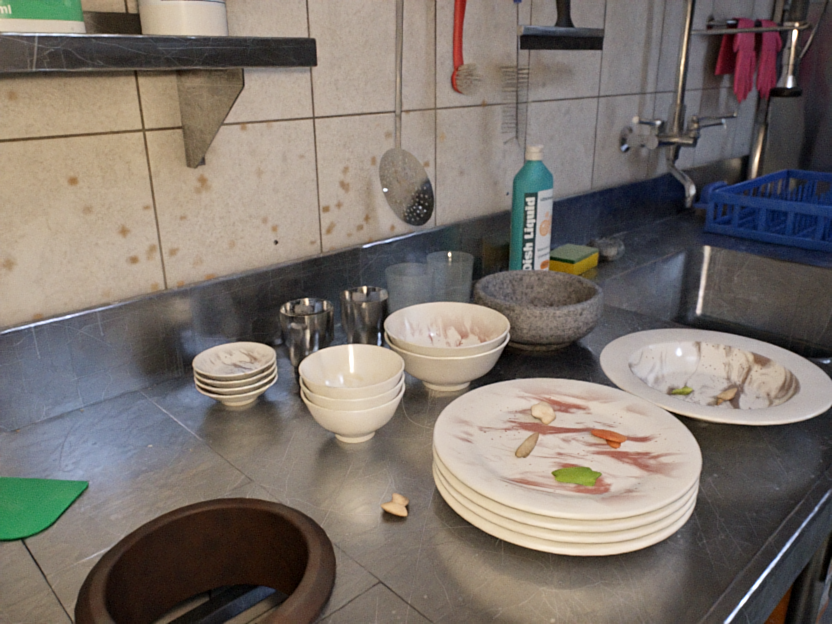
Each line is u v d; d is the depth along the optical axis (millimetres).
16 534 603
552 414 693
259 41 681
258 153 932
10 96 714
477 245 1278
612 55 1462
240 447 741
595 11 1382
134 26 771
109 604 531
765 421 692
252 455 725
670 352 895
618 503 554
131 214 832
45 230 769
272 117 933
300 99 957
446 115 1162
